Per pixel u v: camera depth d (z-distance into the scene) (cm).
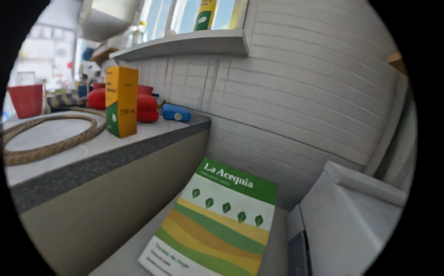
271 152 39.1
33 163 5.2
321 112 28.3
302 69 27.9
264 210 16.4
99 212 12.6
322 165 31.3
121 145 14.8
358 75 19.0
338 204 10.0
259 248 12.1
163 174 27.7
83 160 10.0
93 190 11.6
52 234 5.1
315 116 29.6
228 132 44.8
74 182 9.0
